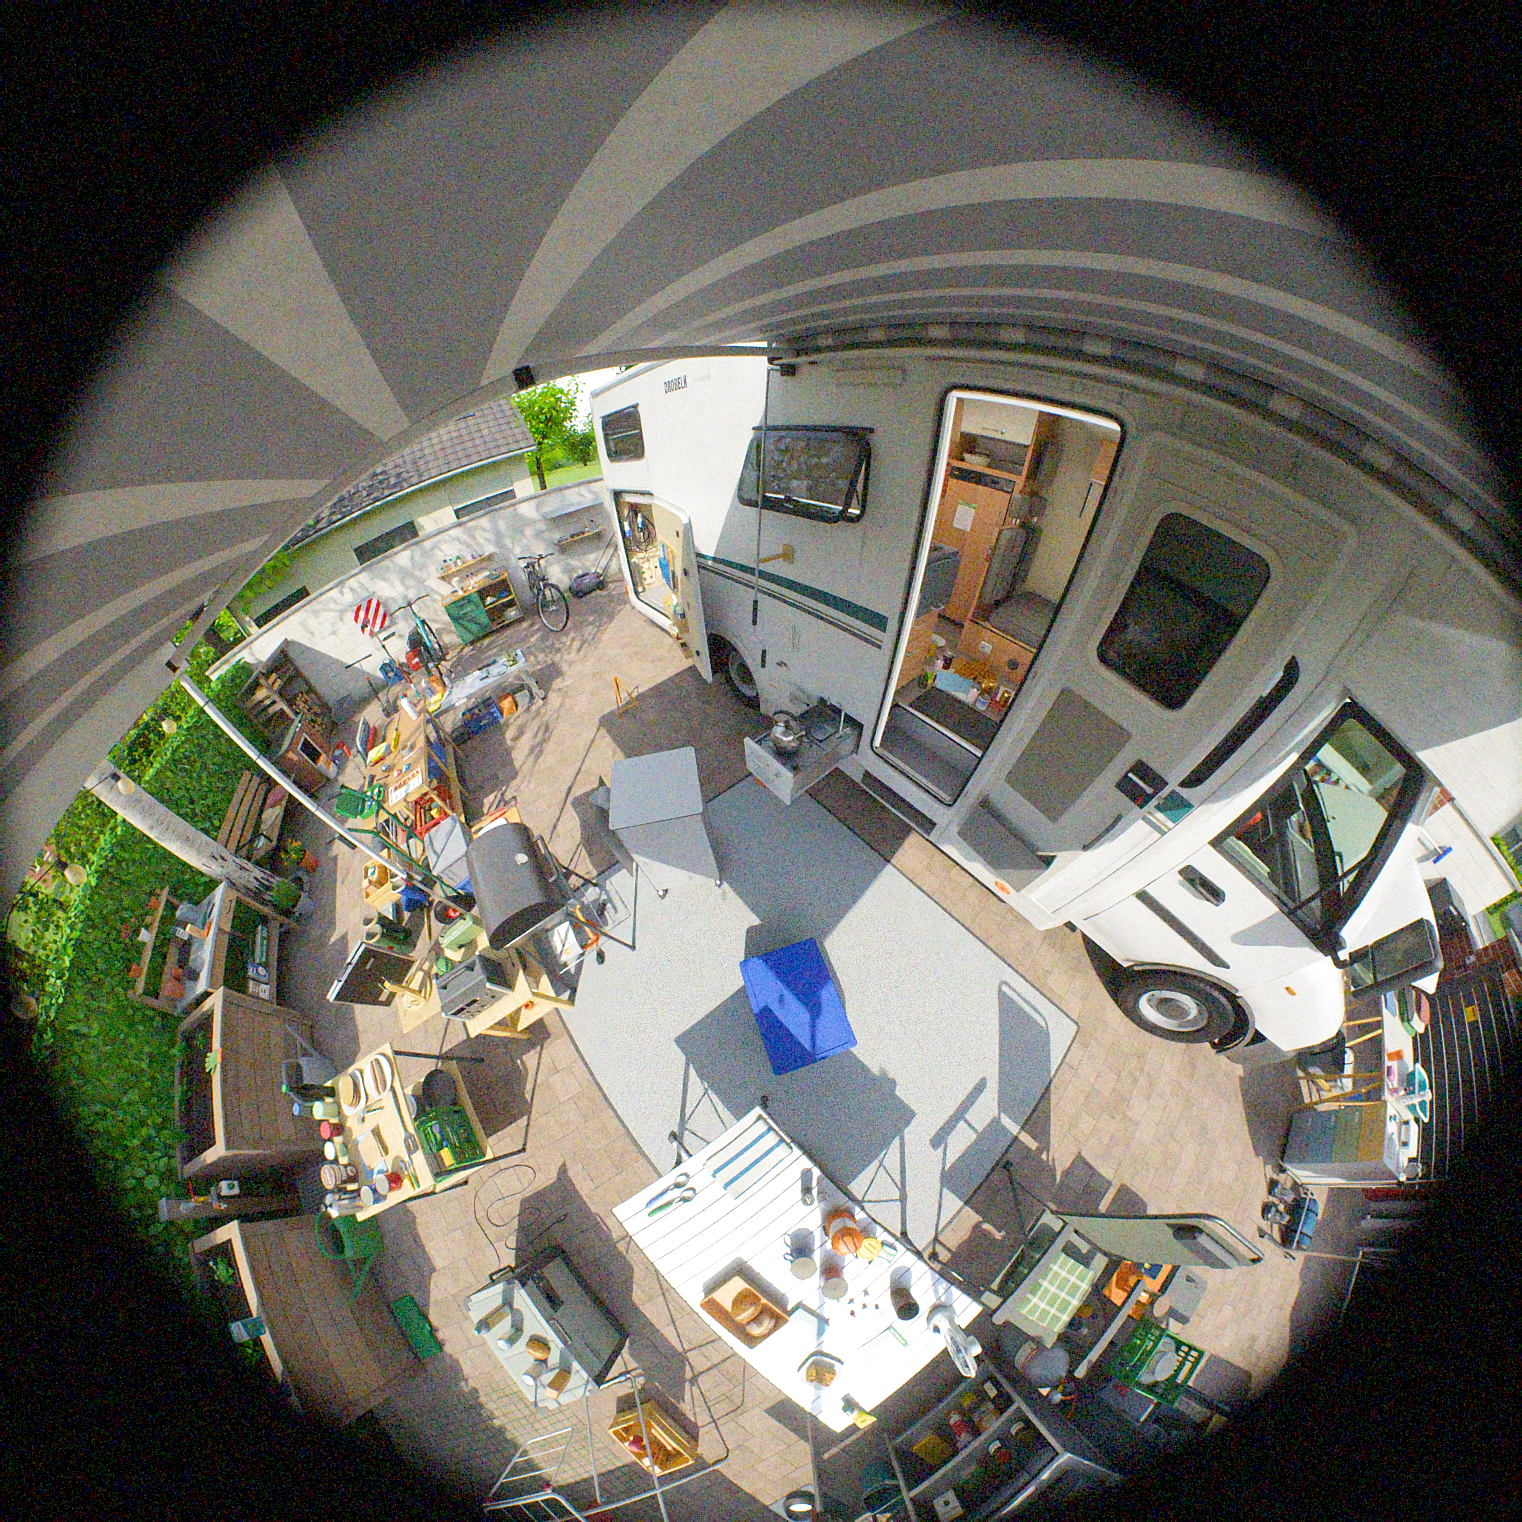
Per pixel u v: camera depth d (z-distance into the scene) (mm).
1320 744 488
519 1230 889
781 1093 1518
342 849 2335
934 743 2145
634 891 2281
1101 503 706
